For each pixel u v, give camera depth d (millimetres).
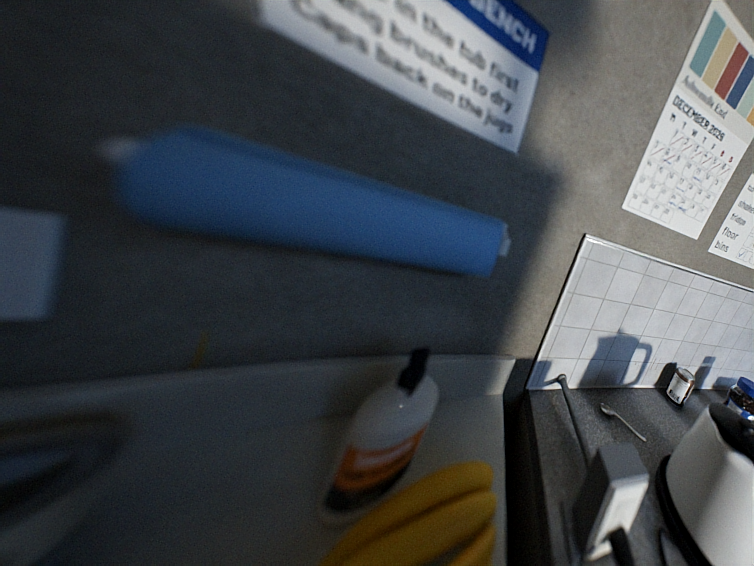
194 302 378
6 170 318
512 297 542
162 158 249
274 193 269
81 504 309
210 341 397
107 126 319
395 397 364
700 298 795
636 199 577
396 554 305
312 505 381
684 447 529
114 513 365
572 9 411
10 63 302
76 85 310
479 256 355
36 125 313
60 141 317
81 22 302
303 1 323
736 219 738
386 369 473
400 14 346
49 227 330
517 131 432
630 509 416
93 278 351
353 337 452
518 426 635
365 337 459
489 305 527
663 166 574
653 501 526
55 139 317
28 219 326
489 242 359
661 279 696
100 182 329
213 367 408
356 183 305
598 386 745
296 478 398
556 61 423
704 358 924
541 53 410
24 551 294
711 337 895
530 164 460
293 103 342
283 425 445
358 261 415
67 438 320
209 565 341
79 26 302
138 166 245
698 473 484
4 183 320
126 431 392
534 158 459
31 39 300
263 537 357
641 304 700
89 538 352
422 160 398
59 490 292
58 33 301
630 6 442
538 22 398
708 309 831
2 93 305
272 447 422
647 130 529
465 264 356
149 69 314
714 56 530
